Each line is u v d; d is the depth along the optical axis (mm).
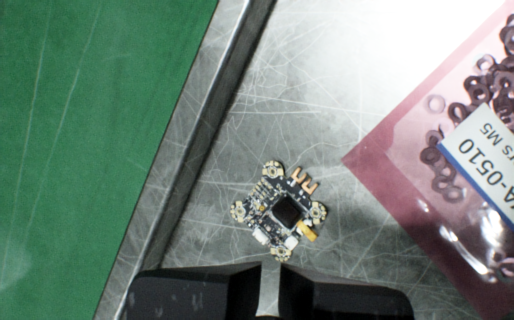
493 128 255
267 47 312
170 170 318
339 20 295
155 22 1250
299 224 318
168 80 1263
